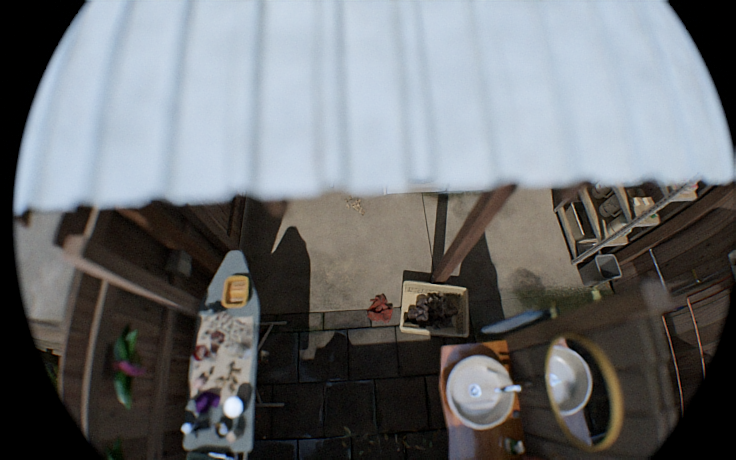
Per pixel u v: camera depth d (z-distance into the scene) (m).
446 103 0.747
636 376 0.868
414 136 0.701
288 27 0.764
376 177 0.709
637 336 0.877
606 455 0.956
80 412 0.963
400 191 3.175
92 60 0.730
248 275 1.883
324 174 0.677
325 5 0.749
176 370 1.722
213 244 2.354
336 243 2.945
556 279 2.834
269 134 0.714
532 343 1.514
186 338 1.873
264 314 2.634
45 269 1.137
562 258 2.932
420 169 0.689
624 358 0.926
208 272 2.069
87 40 0.740
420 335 2.587
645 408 0.813
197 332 1.717
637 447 0.812
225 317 1.757
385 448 2.199
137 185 0.681
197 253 1.861
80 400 0.987
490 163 0.723
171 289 1.562
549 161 0.736
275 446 2.178
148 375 1.463
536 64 0.780
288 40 0.757
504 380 1.647
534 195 3.254
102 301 1.173
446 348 1.796
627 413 0.948
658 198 2.243
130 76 0.725
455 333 2.595
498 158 0.708
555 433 1.298
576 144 0.719
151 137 0.674
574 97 0.739
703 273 1.841
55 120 0.698
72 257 0.978
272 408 2.315
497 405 1.627
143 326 1.474
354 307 2.678
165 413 1.554
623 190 2.280
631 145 0.749
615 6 0.837
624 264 2.640
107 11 0.758
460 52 0.773
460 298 2.623
